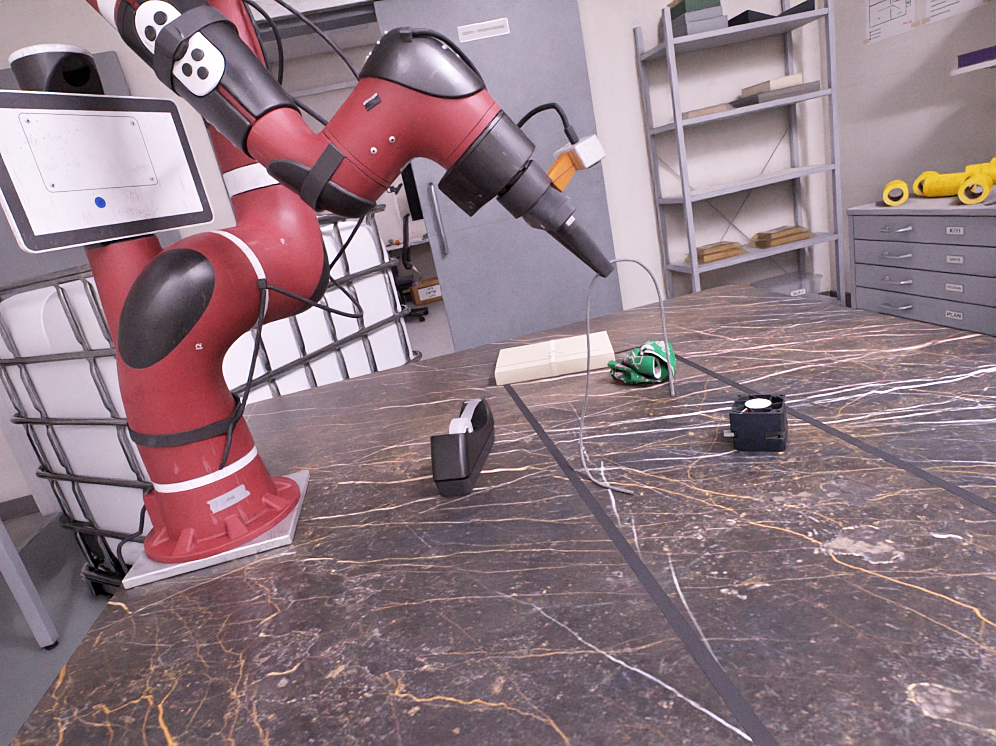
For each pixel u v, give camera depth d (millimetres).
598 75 3292
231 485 794
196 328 704
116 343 713
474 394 1197
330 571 697
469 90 578
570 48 3163
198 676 573
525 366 1207
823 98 3531
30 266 2918
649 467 773
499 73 3133
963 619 454
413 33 563
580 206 3380
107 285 725
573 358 1190
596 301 3536
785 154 3589
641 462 790
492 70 3123
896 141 3121
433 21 3019
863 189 3410
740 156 3544
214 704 533
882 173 3256
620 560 606
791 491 657
